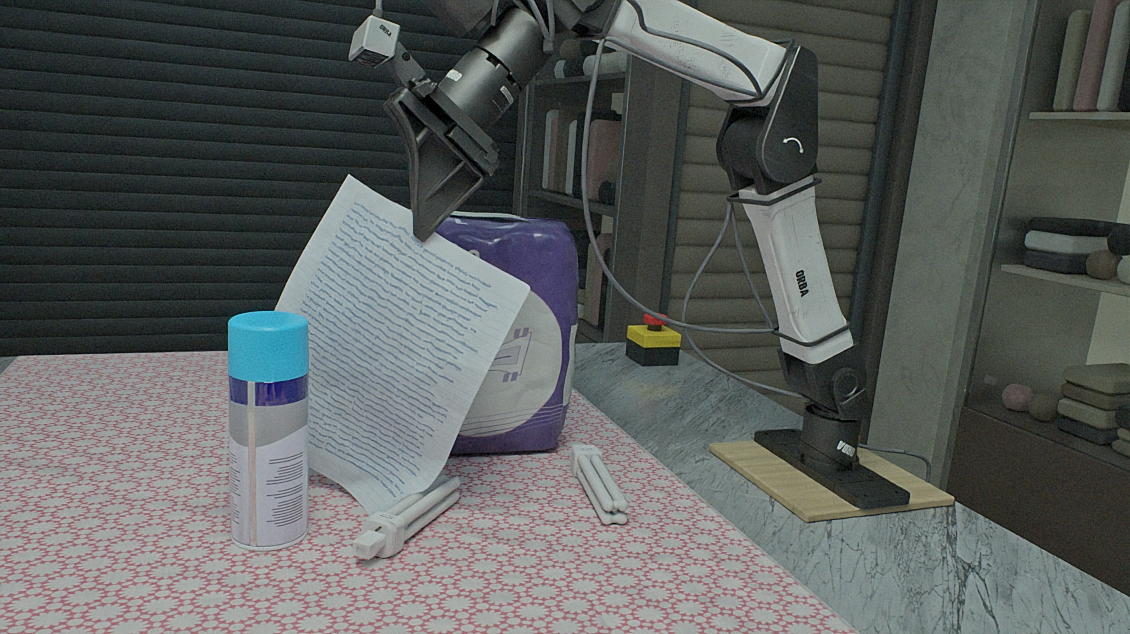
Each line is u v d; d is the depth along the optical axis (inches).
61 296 133.26
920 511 33.92
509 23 27.18
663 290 90.08
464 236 33.56
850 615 25.84
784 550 29.75
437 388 28.56
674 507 32.55
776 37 89.22
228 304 143.19
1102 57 82.06
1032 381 96.79
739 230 93.01
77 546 26.53
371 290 28.38
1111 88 80.84
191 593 24.40
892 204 97.48
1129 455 79.66
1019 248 91.01
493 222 34.75
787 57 29.56
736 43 29.73
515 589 25.87
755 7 87.42
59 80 126.54
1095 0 82.10
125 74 129.68
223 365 46.60
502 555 27.89
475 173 27.67
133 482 31.32
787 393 35.91
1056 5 85.05
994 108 86.60
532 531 29.73
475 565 27.13
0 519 27.87
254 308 144.94
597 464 33.60
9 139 125.81
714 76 29.82
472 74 26.88
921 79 94.91
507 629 23.76
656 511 32.08
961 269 90.67
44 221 130.01
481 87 26.88
